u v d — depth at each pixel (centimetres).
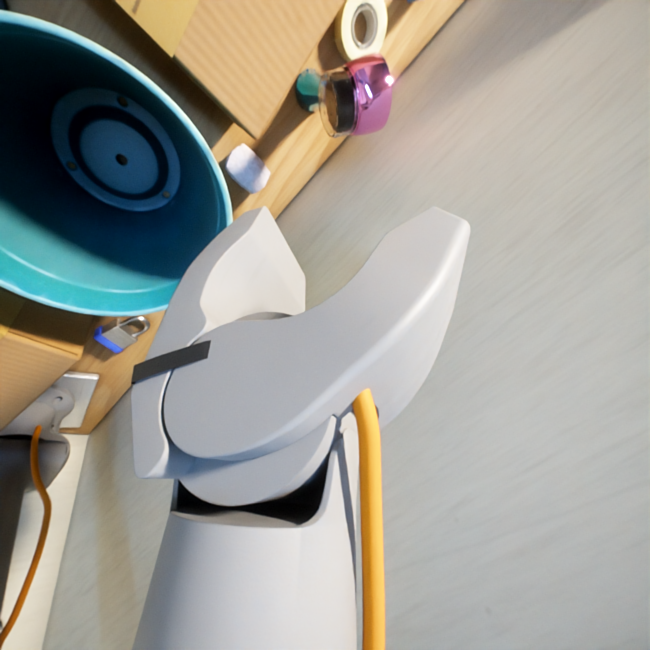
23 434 37.2
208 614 6.0
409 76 32.9
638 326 12.8
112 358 44.5
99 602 30.7
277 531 6.8
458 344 17.5
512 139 20.8
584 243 15.4
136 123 27.0
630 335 12.9
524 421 14.0
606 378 12.8
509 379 15.1
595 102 18.0
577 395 13.2
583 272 14.9
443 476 15.3
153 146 28.4
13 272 19.6
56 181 26.0
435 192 23.5
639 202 14.6
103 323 40.0
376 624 7.6
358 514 17.3
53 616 35.8
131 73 14.6
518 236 17.8
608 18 19.8
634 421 11.8
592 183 16.3
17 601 25.2
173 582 6.6
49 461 37.4
